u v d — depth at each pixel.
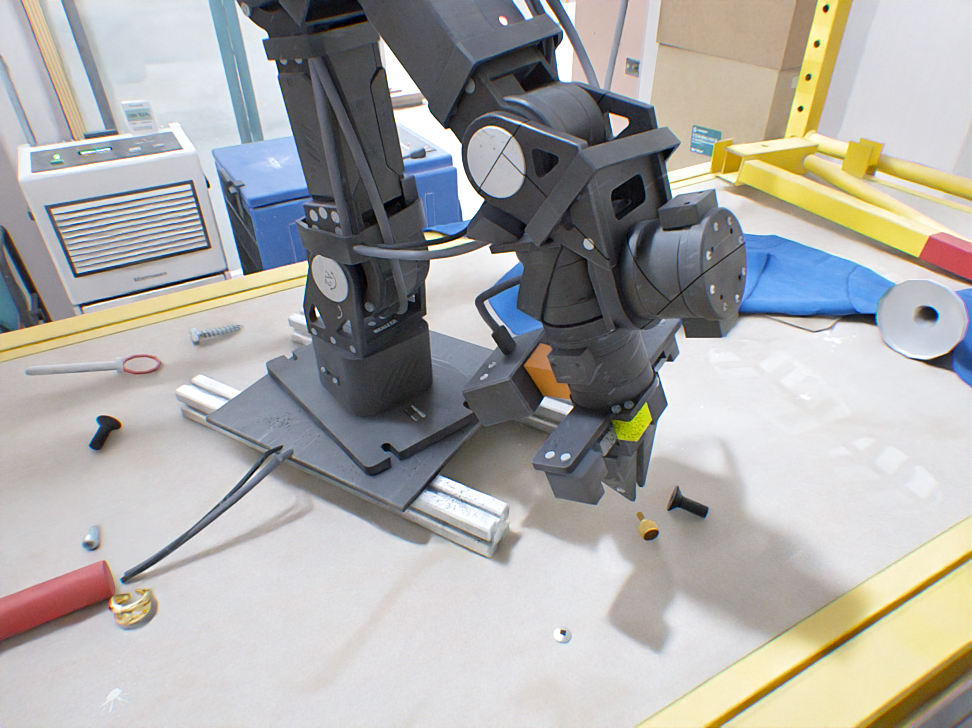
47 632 0.452
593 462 0.385
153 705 0.410
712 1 2.445
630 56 3.177
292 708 0.406
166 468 0.576
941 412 0.615
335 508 0.535
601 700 0.406
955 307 0.644
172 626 0.453
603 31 3.288
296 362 0.619
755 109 2.418
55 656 0.438
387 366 0.541
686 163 2.783
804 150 1.067
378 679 0.420
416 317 0.559
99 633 0.451
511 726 0.395
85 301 1.745
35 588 0.451
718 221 0.337
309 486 0.555
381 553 0.498
